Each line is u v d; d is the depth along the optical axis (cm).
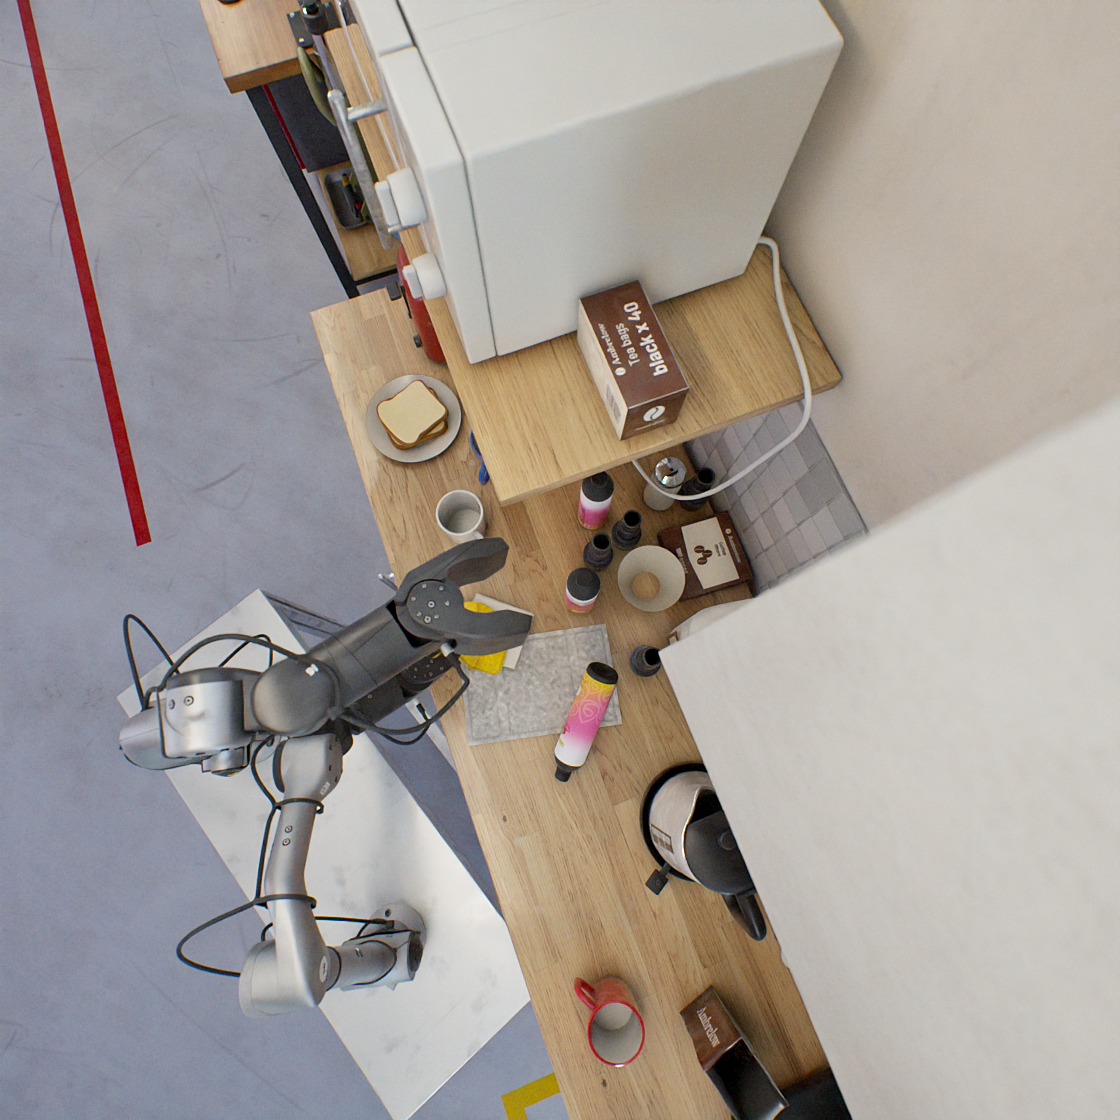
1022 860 16.6
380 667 58.8
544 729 108.8
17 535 212.4
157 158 250.4
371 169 150.3
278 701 54.8
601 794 106.7
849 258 62.2
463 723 109.4
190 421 222.8
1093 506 11.1
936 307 54.1
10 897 185.5
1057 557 12.2
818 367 69.6
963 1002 22.7
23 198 245.5
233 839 110.9
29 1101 173.3
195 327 231.9
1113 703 12.2
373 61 50.1
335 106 50.6
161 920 184.3
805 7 46.8
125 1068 175.3
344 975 77.9
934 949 23.4
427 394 121.0
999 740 15.7
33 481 217.1
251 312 233.5
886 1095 36.1
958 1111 26.8
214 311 233.6
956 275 51.0
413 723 198.0
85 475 217.7
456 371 69.3
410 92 45.0
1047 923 16.5
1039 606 13.0
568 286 61.1
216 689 54.6
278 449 220.3
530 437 67.5
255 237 241.5
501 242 52.3
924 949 24.3
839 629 21.7
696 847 84.3
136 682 72.8
